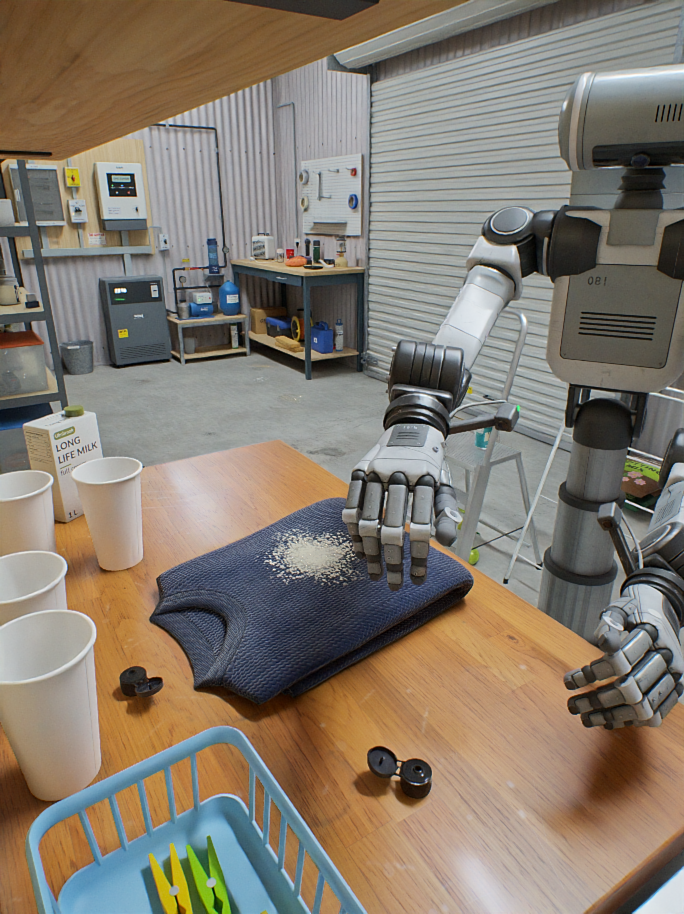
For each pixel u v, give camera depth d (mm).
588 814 497
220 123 5650
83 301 5514
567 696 617
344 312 5613
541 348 3724
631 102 845
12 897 438
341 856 465
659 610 538
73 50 283
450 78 3896
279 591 731
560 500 1199
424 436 550
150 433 3999
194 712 599
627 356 1018
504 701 611
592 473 1130
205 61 305
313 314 6081
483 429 2218
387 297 4940
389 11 229
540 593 1290
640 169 931
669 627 530
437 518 492
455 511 495
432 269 4400
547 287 3584
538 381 3794
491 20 3336
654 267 954
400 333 4878
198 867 443
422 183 4325
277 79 5764
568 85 3226
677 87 819
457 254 4156
